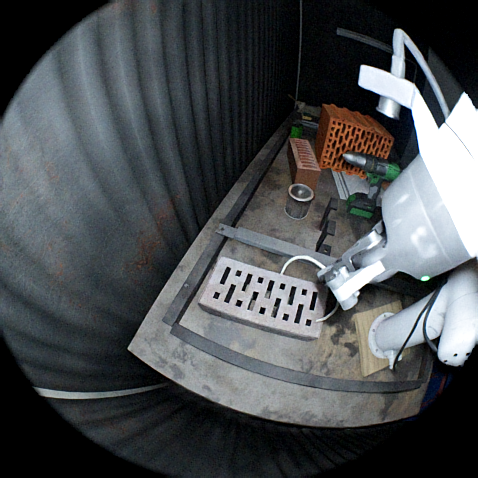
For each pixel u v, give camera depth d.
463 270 0.122
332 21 0.765
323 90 1.454
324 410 0.231
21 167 0.108
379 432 0.306
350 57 1.021
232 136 0.721
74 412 0.112
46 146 0.144
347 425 0.185
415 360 0.246
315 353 0.330
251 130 0.850
